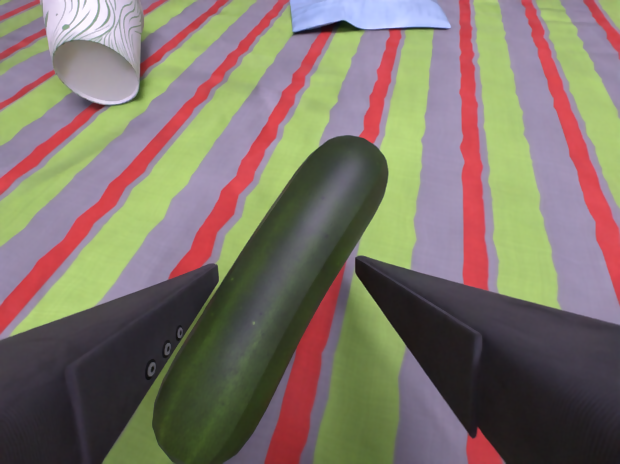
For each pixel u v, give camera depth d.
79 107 0.224
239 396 0.082
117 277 0.143
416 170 0.185
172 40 0.287
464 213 0.165
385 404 0.113
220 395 0.080
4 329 0.129
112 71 0.206
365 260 0.111
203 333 0.090
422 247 0.153
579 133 0.205
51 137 0.203
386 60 0.264
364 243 0.154
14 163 0.189
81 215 0.165
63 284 0.141
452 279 0.142
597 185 0.177
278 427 0.108
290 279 0.098
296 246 0.103
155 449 0.105
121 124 0.212
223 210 0.165
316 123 0.212
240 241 0.155
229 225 0.160
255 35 0.293
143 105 0.225
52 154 0.193
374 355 0.123
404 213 0.165
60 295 0.138
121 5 0.216
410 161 0.189
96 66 0.199
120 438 0.106
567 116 0.217
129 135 0.205
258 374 0.086
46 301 0.136
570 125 0.210
